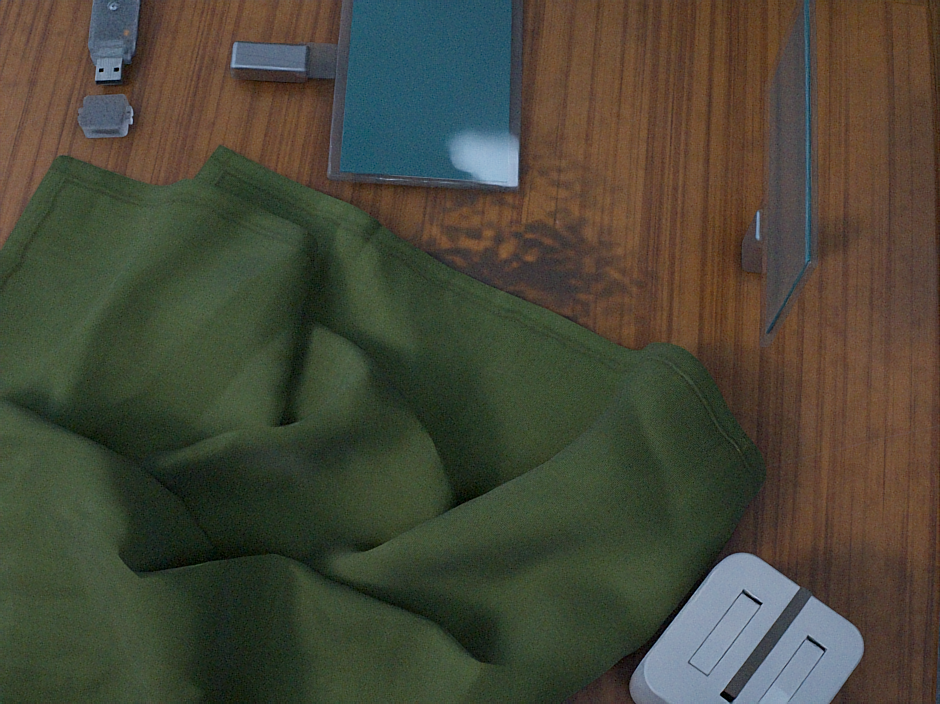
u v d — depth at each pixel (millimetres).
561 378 467
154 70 505
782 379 470
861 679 437
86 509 405
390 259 474
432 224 486
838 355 473
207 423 456
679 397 438
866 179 496
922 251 487
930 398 469
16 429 422
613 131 500
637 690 414
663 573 430
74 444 414
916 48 516
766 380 470
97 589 415
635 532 425
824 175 496
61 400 446
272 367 449
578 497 421
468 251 483
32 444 419
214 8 515
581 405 464
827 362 472
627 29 515
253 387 448
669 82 507
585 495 422
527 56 510
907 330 477
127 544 397
